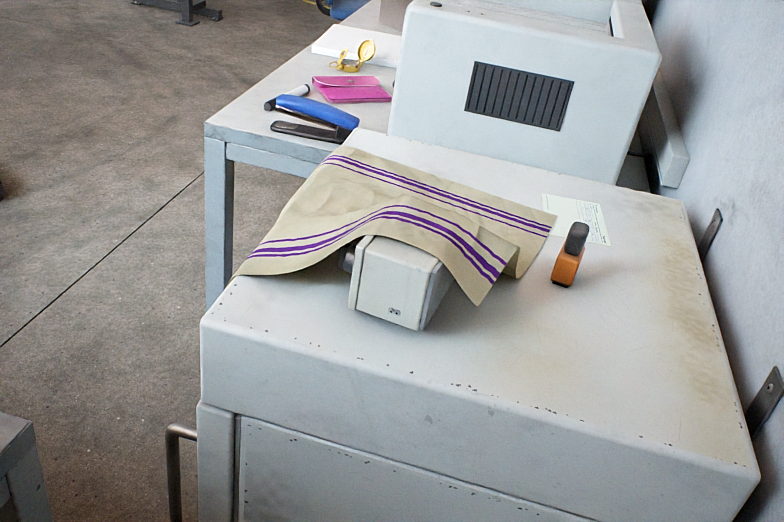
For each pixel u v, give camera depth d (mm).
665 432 527
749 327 644
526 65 989
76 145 2624
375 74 1443
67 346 1709
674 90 1213
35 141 2608
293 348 557
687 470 515
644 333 632
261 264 635
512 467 561
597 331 626
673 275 727
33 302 1831
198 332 1815
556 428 527
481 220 773
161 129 2842
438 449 572
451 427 555
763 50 803
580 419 527
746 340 643
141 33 3875
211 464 664
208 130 1133
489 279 584
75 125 2769
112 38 3737
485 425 545
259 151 1129
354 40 1579
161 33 3922
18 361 1645
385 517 636
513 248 609
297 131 1122
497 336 600
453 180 853
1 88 2983
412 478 599
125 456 1455
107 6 4235
